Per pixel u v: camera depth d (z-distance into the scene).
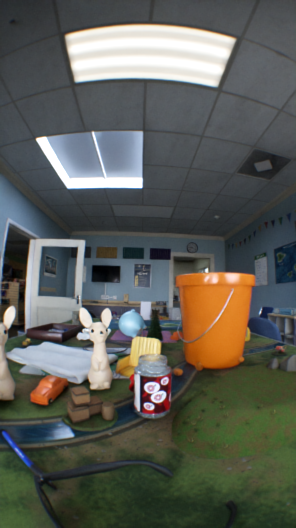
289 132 1.485
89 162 2.487
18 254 7.737
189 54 0.846
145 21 0.518
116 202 3.430
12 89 0.878
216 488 0.129
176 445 0.219
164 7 0.373
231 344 0.530
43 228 3.517
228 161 2.177
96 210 3.751
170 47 0.787
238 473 0.149
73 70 0.916
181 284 0.588
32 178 2.417
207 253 5.341
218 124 1.592
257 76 0.935
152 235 5.230
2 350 0.284
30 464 0.126
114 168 2.677
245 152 1.963
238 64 0.863
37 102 1.155
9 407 0.243
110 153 2.327
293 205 2.575
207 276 0.529
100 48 0.747
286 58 0.629
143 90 1.230
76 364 0.496
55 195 3.020
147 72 1.041
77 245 3.420
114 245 5.144
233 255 4.843
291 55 0.572
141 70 1.018
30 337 0.761
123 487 0.134
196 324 0.556
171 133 1.775
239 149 1.927
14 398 0.278
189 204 3.484
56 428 0.227
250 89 1.096
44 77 0.895
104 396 0.360
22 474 0.108
